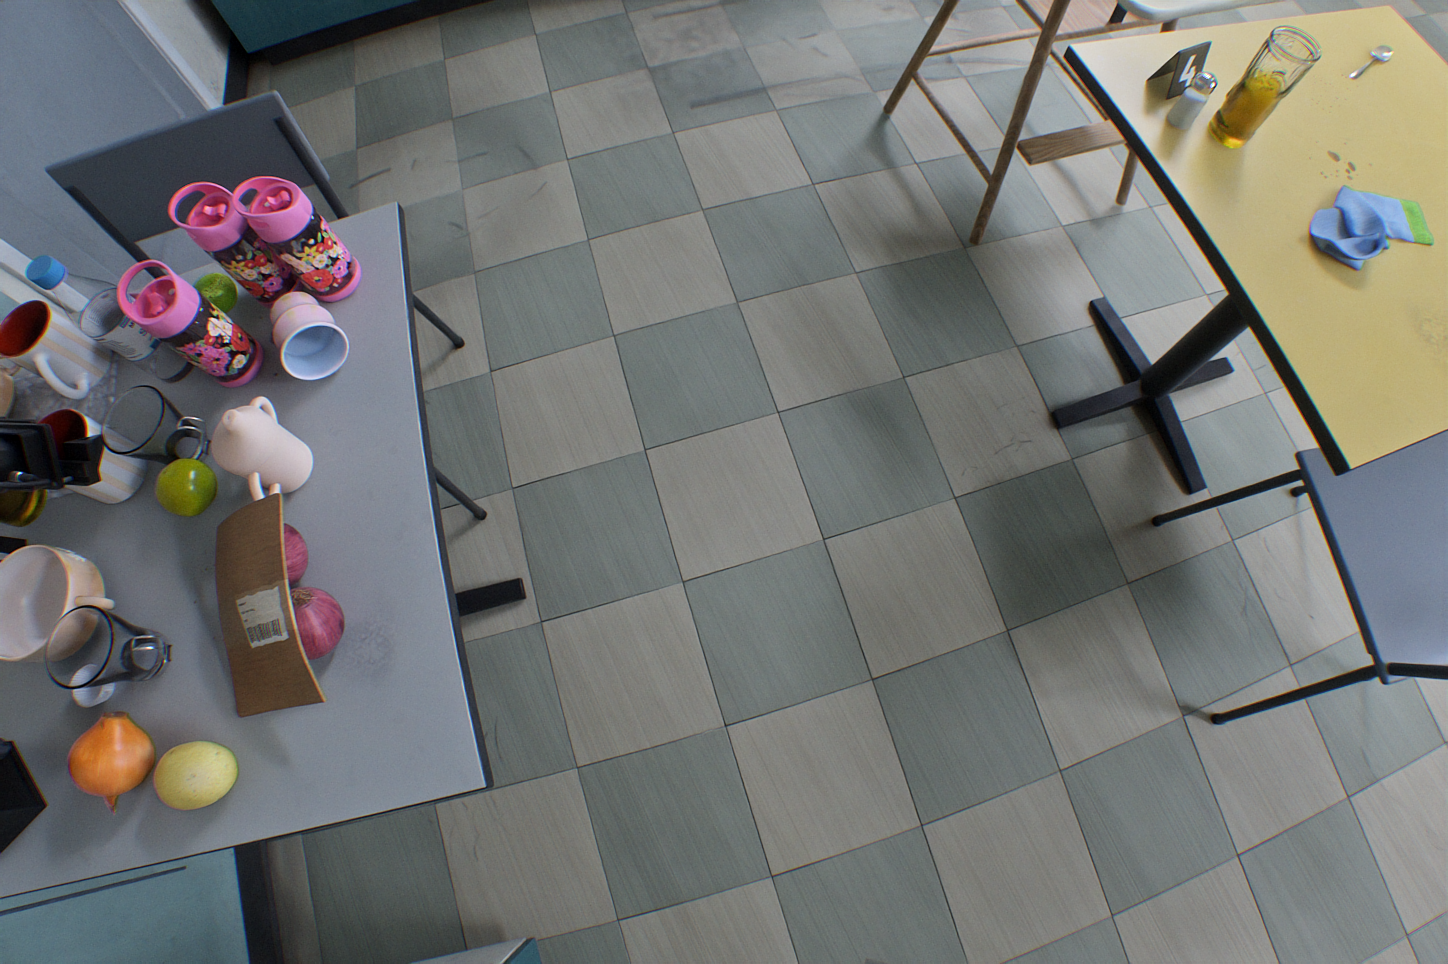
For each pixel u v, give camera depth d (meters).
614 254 1.727
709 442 1.543
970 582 1.422
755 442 1.541
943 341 1.622
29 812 0.590
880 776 1.291
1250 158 0.881
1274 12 2.101
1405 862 1.174
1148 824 1.235
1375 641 0.909
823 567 1.442
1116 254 1.711
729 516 1.484
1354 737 1.270
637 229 1.754
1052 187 1.792
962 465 1.512
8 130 1.055
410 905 1.213
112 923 0.858
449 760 0.629
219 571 0.654
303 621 0.610
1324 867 1.183
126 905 0.892
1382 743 1.262
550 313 1.670
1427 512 0.978
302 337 0.788
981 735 1.312
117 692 0.650
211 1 1.903
